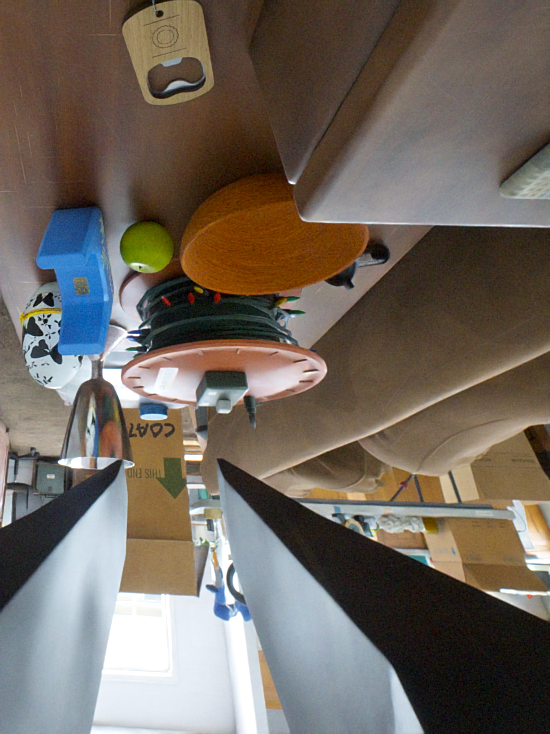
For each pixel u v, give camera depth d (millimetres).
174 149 313
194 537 5723
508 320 380
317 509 2760
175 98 272
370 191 166
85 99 282
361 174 158
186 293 433
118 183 344
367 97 139
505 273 374
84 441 477
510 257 369
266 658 82
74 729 70
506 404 561
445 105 133
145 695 4939
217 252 367
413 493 4029
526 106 133
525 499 3051
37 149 318
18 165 332
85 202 365
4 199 365
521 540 3800
